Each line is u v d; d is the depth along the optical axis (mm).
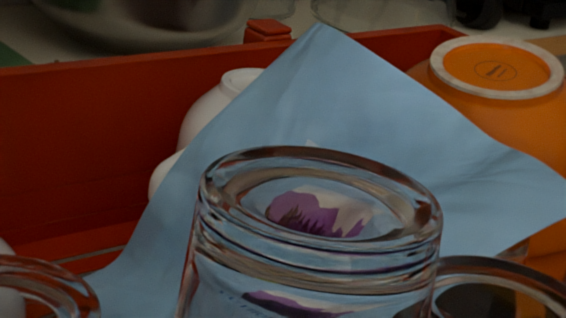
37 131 559
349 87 506
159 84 597
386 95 503
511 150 476
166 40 764
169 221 530
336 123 508
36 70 546
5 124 545
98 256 580
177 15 749
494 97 549
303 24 939
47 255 574
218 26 775
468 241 432
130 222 621
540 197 445
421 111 500
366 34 691
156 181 528
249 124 523
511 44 599
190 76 608
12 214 569
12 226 572
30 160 563
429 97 499
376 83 503
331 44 513
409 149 501
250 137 520
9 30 811
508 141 545
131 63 579
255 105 527
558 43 1026
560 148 551
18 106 546
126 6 739
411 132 501
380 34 695
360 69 505
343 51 508
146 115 599
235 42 864
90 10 745
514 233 434
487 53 596
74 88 563
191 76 609
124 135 595
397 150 503
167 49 780
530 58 593
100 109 578
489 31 1004
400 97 502
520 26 1035
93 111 576
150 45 769
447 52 590
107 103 580
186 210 527
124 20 745
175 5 744
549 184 450
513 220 437
